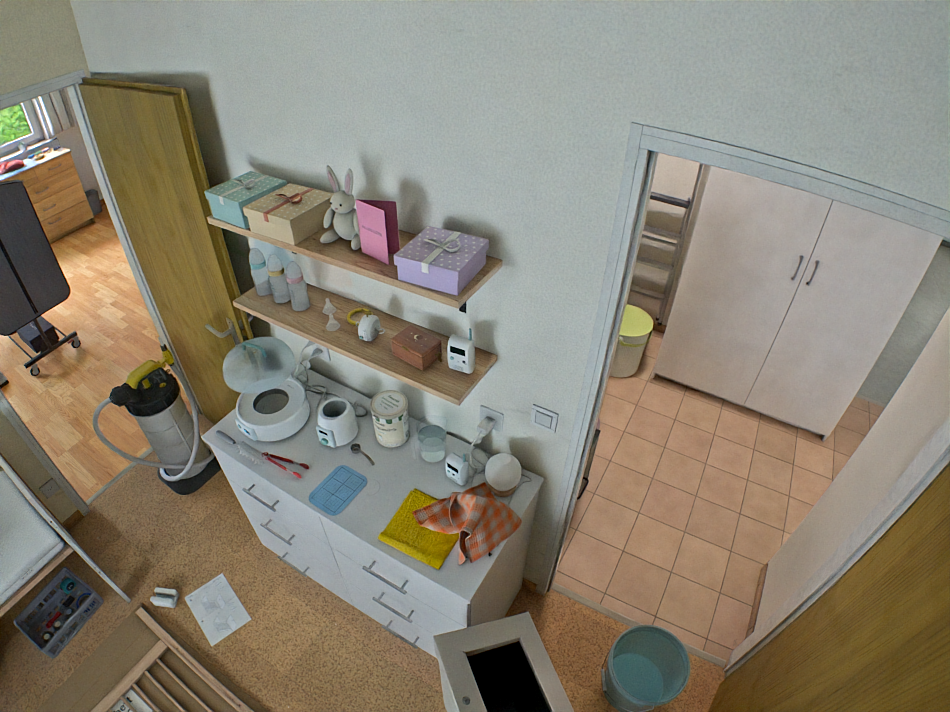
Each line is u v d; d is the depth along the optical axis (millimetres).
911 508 1046
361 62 1201
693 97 888
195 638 2052
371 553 1615
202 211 1662
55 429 2929
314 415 1940
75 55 1740
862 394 3259
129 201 2019
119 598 2153
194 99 1586
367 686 1952
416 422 1923
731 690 1715
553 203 1170
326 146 1417
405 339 1489
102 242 4821
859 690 854
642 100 940
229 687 1899
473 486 1711
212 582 2262
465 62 1074
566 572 2359
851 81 730
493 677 1789
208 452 2776
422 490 1696
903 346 3675
